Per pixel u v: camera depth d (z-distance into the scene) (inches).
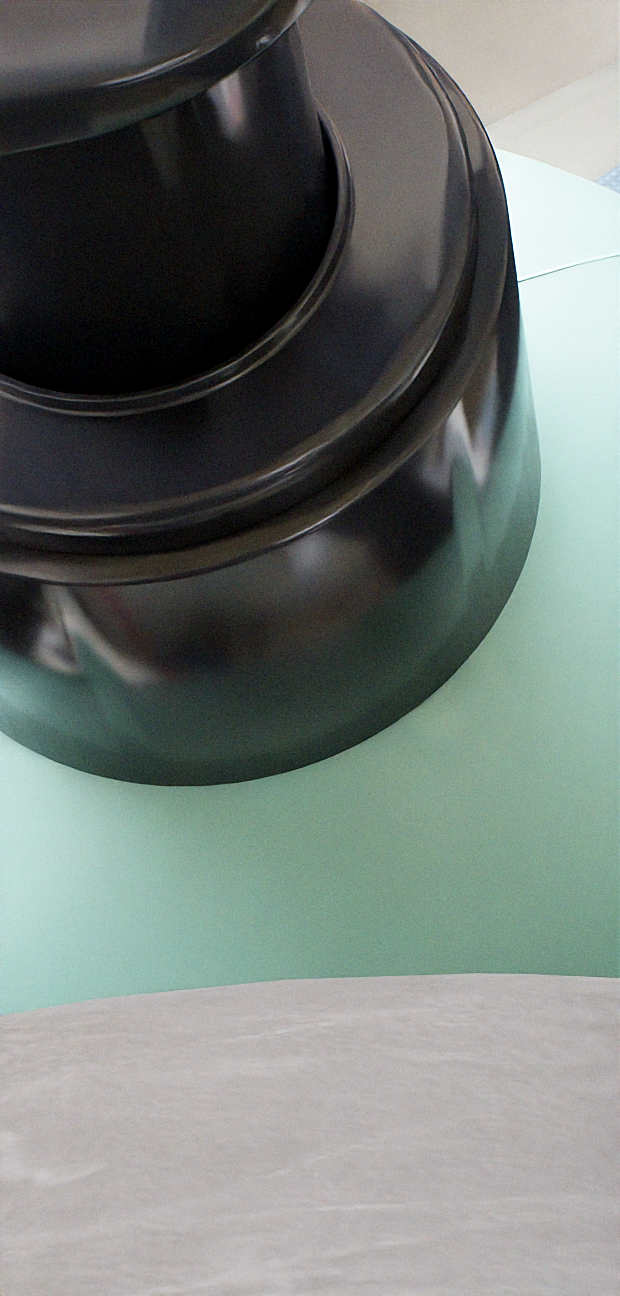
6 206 4.40
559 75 25.67
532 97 25.71
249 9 4.03
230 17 4.03
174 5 4.05
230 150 4.44
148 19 4.04
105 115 4.05
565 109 18.62
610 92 18.64
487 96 25.42
